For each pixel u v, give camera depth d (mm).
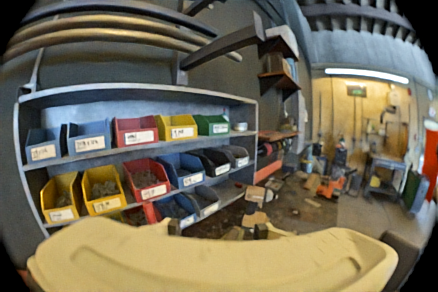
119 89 274
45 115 214
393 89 1181
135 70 424
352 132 2471
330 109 2835
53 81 211
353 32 2898
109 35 226
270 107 1191
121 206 291
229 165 565
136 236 67
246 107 714
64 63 223
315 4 2557
